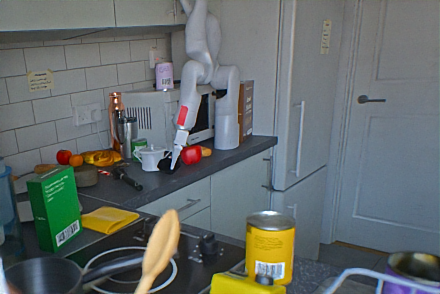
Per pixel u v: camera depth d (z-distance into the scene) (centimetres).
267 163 170.9
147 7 137.8
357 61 209.3
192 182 128.1
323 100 181.6
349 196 233.1
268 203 179.2
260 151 155.9
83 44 161.4
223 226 155.7
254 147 151.9
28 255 83.1
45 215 79.3
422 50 187.6
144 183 122.6
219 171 145.5
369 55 204.4
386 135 209.4
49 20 112.9
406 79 196.1
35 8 109.2
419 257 47.4
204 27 116.7
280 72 157.2
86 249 81.2
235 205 159.0
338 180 231.4
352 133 221.7
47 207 78.8
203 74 116.2
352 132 221.5
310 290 59.6
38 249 85.4
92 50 165.1
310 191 193.5
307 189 190.2
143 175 131.4
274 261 59.6
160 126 154.3
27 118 150.6
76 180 125.3
